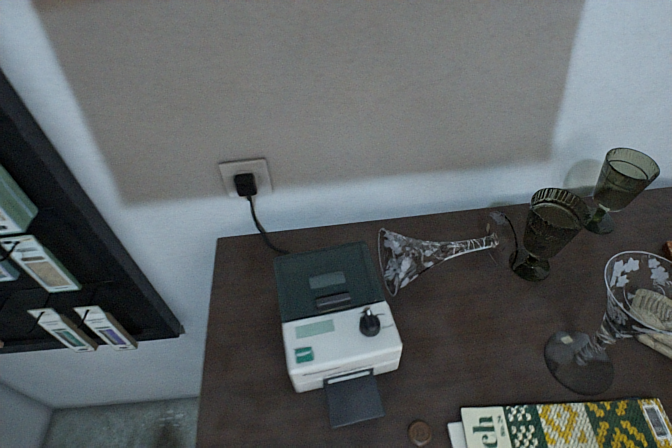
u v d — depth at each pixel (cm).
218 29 50.7
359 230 74.0
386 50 55.8
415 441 48.4
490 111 65.8
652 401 49.2
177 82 55.5
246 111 60.6
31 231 70.0
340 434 49.9
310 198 76.5
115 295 88.4
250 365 56.8
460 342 57.9
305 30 52.3
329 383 51.9
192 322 107.1
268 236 73.9
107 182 67.4
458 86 61.5
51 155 59.4
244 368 56.5
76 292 85.2
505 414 49.4
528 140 71.6
